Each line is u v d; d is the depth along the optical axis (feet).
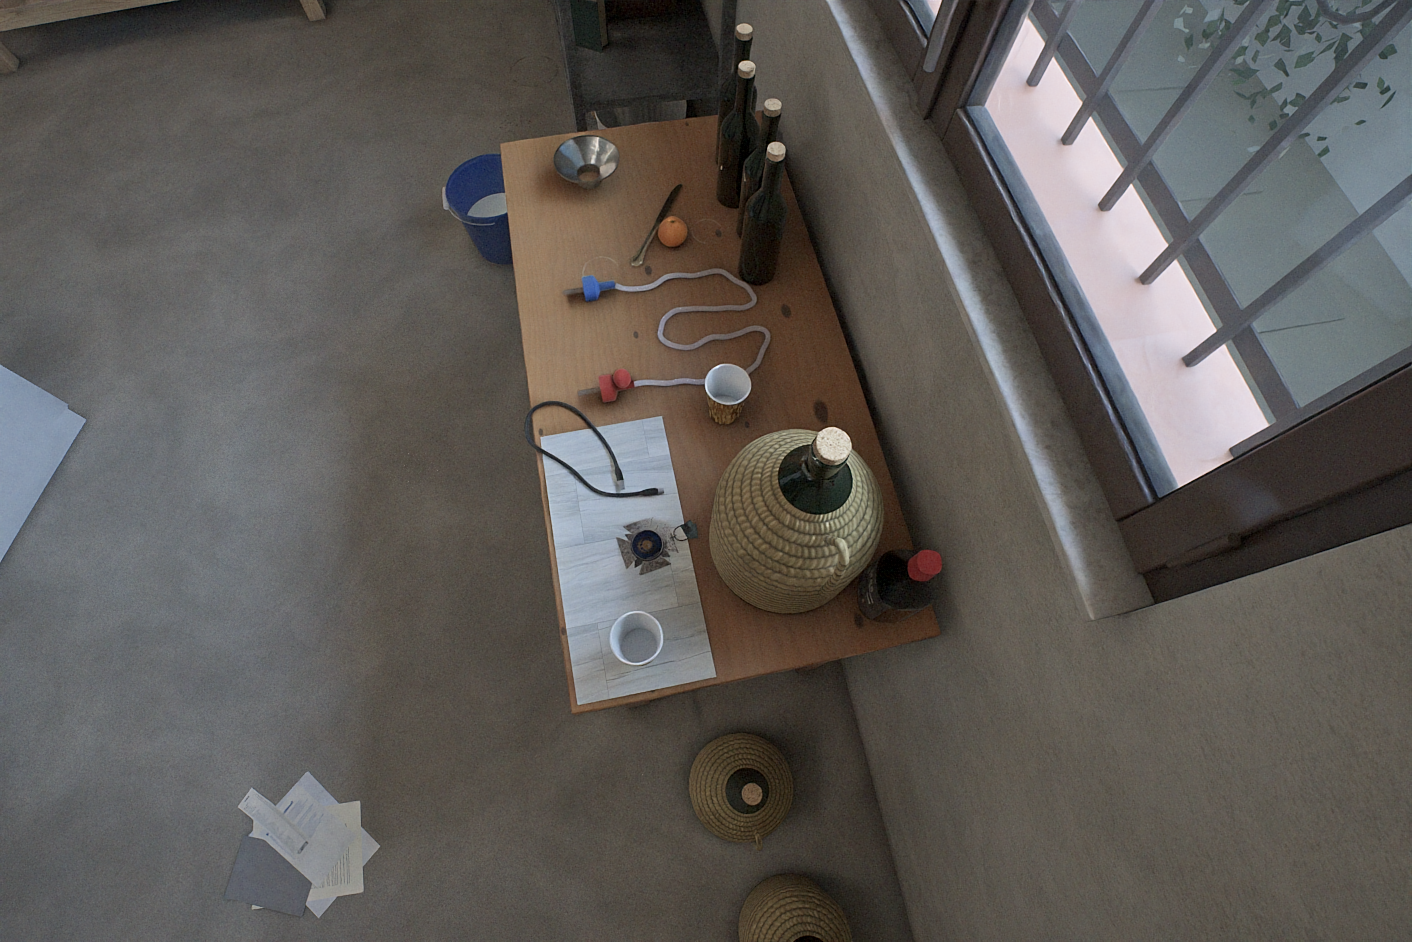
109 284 7.325
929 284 3.192
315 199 7.837
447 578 6.200
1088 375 2.272
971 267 2.710
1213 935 2.013
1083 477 2.377
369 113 8.391
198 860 5.248
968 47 2.557
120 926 5.040
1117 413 2.211
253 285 7.356
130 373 6.903
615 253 4.383
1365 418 1.385
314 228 7.672
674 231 4.283
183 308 7.223
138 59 8.747
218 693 5.745
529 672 5.913
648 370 4.063
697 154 4.733
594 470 3.804
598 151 4.547
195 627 5.949
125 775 5.461
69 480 6.435
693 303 4.252
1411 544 1.298
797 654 3.471
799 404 4.008
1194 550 1.899
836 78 3.772
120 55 8.777
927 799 4.419
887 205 3.467
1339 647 1.489
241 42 8.891
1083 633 2.480
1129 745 2.307
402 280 7.420
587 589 3.554
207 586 6.092
